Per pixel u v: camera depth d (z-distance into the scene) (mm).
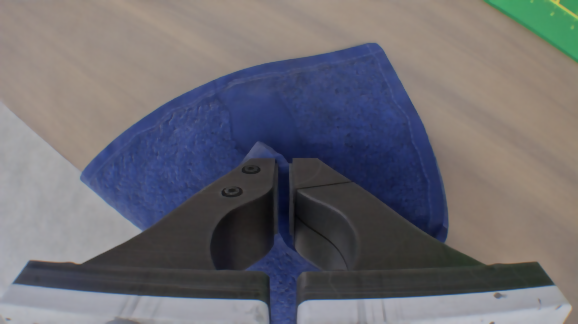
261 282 54
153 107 183
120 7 193
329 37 179
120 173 168
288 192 117
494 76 169
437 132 168
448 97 170
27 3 201
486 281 53
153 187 165
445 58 172
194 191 160
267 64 160
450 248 75
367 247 76
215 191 99
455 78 171
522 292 51
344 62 168
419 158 160
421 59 173
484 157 165
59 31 195
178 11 189
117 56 189
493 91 168
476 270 55
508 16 171
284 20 182
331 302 51
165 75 185
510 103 167
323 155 156
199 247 76
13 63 196
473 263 70
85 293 50
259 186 102
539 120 164
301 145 152
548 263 156
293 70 161
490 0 170
